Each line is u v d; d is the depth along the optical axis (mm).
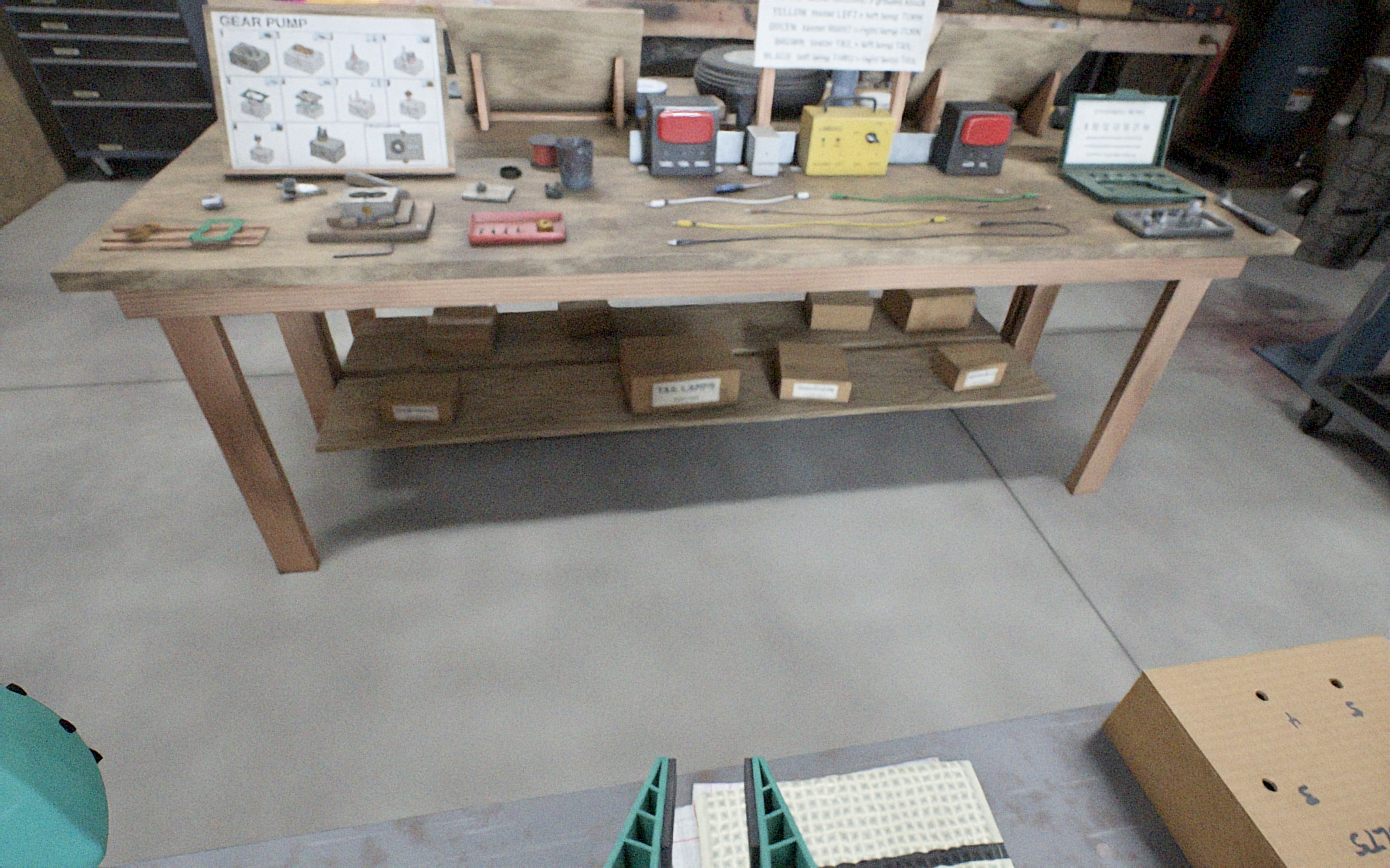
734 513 2039
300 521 1698
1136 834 568
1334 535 2124
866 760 602
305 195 1428
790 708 1584
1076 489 2172
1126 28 3683
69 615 1645
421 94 1517
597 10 1665
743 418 2025
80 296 2705
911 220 1522
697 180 1622
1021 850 553
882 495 2135
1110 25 3657
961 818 558
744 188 1602
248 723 1476
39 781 209
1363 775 527
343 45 1476
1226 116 4660
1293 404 2661
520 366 2179
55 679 1524
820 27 1627
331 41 1471
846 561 1926
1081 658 1731
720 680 1627
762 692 1610
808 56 1661
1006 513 2108
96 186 3487
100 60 3194
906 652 1715
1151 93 4754
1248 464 2363
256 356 2478
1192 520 2135
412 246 1282
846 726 1558
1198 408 2600
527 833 541
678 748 1497
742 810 553
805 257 1379
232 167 1466
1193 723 551
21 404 2204
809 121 1640
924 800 568
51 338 2483
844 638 1735
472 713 1526
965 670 1686
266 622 1664
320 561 1807
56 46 3141
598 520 1984
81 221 3187
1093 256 1506
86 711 1474
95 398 2249
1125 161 1841
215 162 1533
